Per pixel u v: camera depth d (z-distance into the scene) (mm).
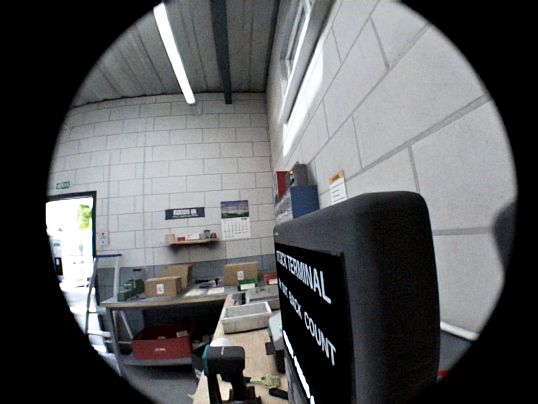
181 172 2640
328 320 144
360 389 101
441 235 417
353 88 711
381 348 92
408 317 95
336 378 132
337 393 131
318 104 1050
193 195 2625
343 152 832
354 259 106
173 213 2543
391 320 93
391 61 504
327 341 148
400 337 92
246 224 2678
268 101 2784
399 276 97
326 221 140
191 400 1474
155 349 1803
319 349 168
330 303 139
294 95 1432
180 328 2203
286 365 359
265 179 2817
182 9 1608
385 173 591
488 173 305
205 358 460
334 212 129
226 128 2833
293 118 1565
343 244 117
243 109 2918
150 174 2568
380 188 619
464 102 330
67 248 8040
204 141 2754
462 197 362
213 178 2699
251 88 2913
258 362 728
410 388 89
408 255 99
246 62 2440
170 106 2746
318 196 1135
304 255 197
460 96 336
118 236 2388
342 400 122
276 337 675
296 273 237
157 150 2628
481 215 324
